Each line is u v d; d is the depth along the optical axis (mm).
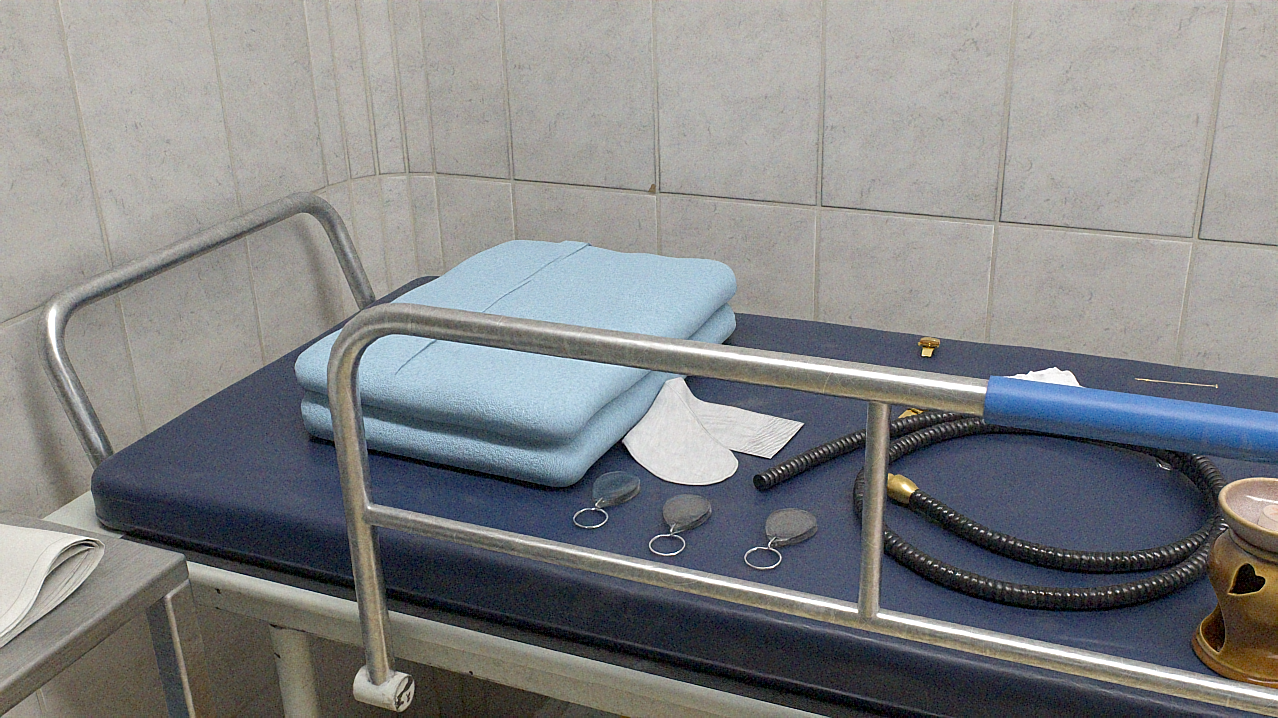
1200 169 1265
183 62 1333
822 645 850
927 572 897
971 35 1304
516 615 950
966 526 944
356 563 920
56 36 1178
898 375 697
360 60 1577
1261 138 1231
